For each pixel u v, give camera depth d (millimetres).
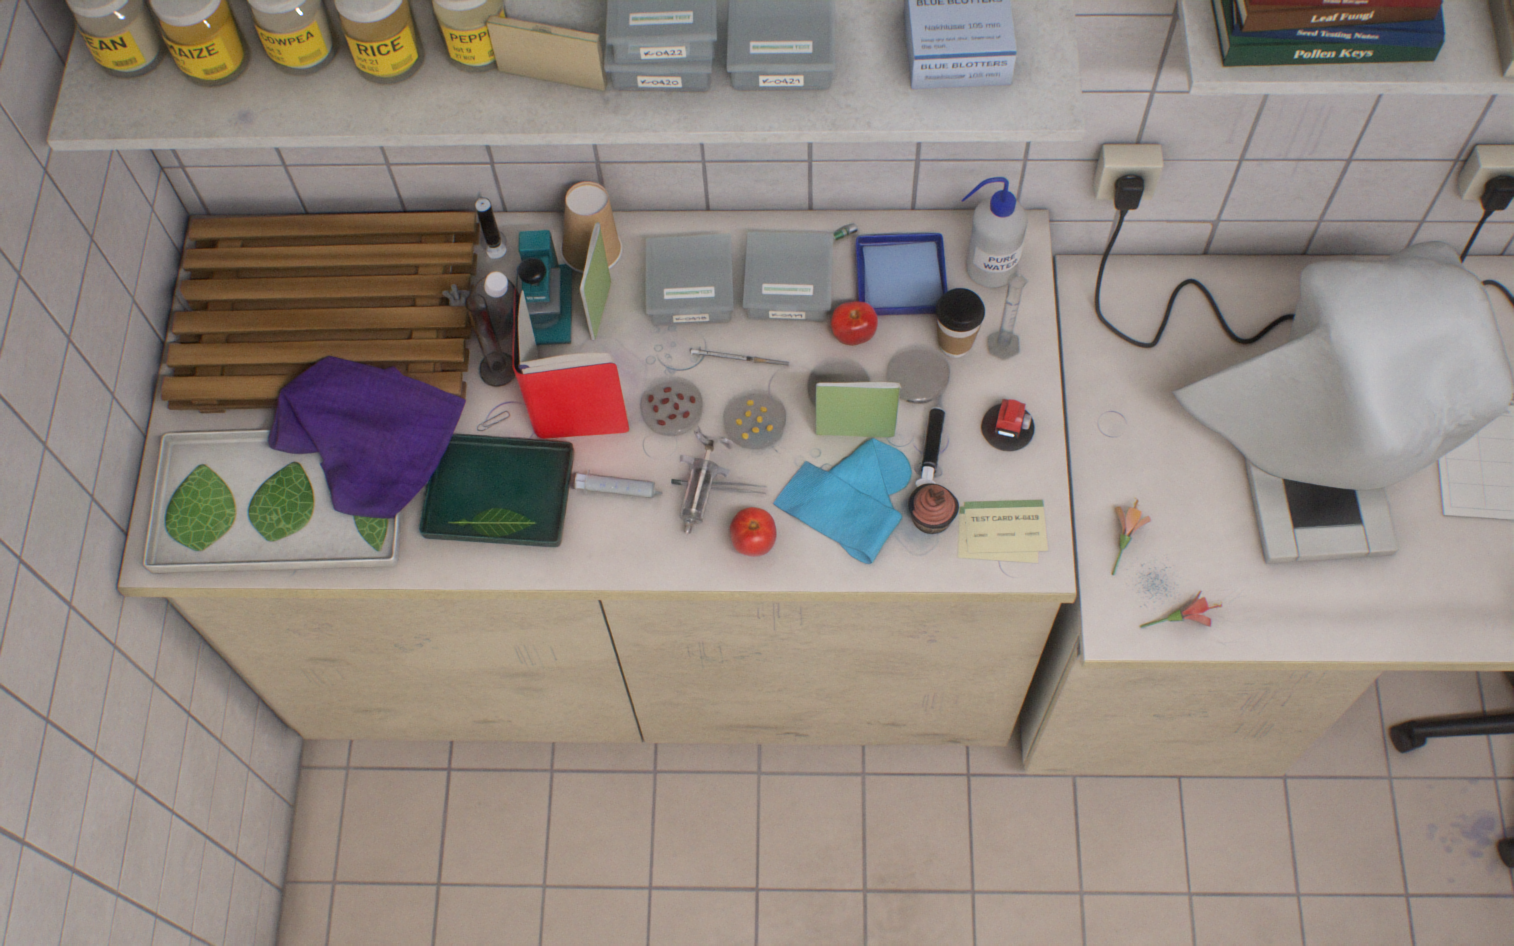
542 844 2957
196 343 2367
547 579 2202
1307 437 2123
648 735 2890
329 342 2320
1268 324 2463
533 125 1904
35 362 1988
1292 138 2260
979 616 2334
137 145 1930
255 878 2791
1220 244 2498
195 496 2271
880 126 1884
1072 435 2396
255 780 2793
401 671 2606
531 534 2228
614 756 3021
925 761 2994
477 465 2276
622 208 2449
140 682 2308
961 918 2872
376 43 1870
